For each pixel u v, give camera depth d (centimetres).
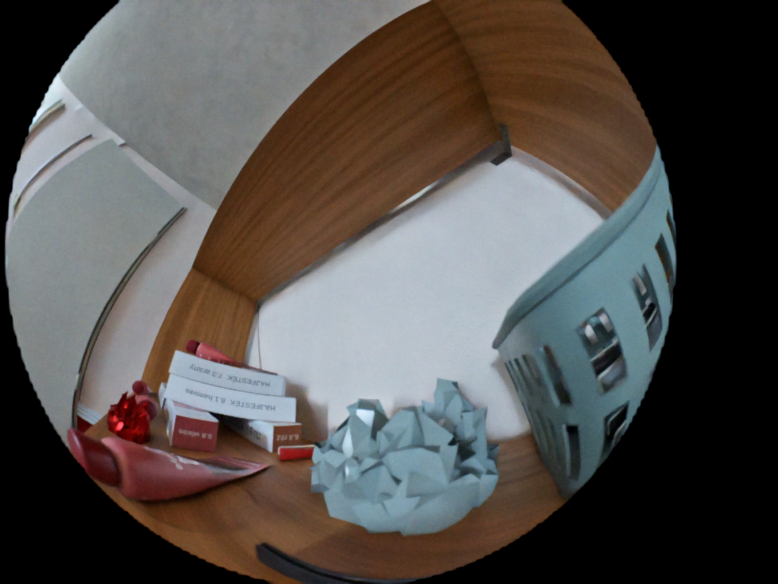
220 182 88.2
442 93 17.7
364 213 33.4
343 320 29.5
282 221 34.1
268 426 13.9
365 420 8.1
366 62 15.6
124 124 47.5
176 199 80.3
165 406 13.4
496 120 18.5
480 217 21.0
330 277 38.7
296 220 34.1
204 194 92.3
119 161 47.0
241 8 27.2
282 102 62.6
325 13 34.8
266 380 21.6
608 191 5.6
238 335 45.9
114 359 29.8
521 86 9.7
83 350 19.3
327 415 20.7
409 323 21.3
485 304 15.8
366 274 31.6
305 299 41.0
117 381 26.7
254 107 62.5
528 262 14.0
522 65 7.3
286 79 55.3
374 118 21.2
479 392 11.6
